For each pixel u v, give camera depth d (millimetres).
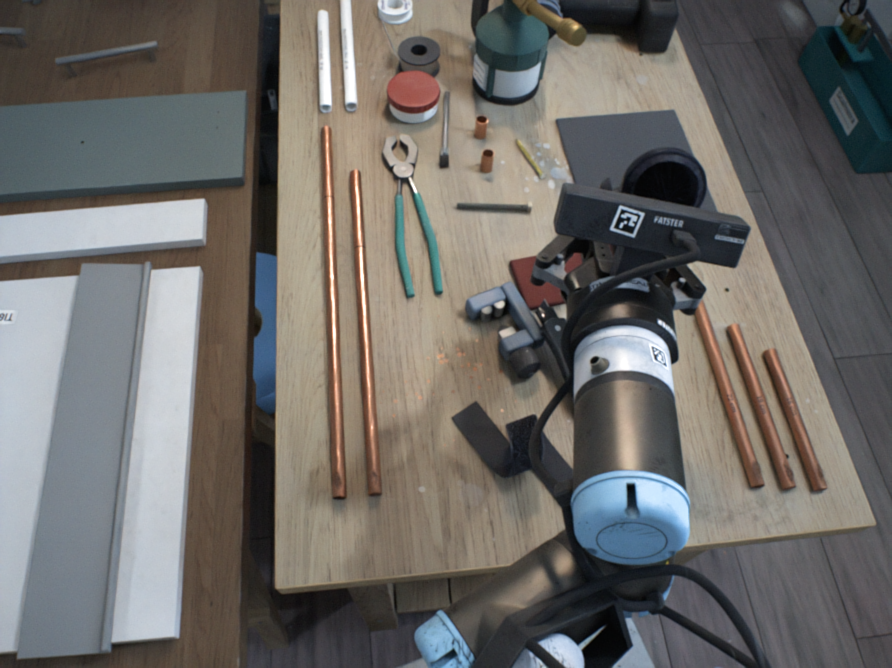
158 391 820
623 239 462
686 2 2454
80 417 789
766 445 732
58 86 1088
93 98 1076
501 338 769
